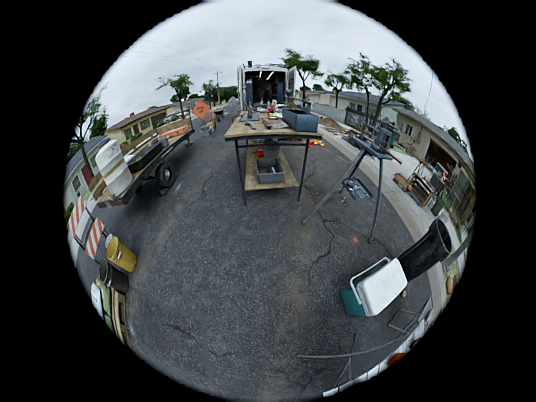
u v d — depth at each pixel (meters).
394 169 2.462
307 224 1.319
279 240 1.189
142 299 0.528
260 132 0.856
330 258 1.029
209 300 0.743
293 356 0.404
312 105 10.303
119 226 1.080
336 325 0.568
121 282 0.460
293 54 4.355
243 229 1.274
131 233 1.057
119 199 0.719
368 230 1.213
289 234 1.236
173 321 0.505
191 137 3.997
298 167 2.155
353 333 0.462
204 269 0.941
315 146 2.957
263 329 0.605
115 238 0.627
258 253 1.090
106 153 0.436
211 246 1.115
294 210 1.461
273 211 1.450
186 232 1.204
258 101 7.037
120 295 0.351
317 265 0.992
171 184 1.778
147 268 0.804
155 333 0.307
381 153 0.673
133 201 1.519
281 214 1.419
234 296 0.798
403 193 1.703
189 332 0.476
